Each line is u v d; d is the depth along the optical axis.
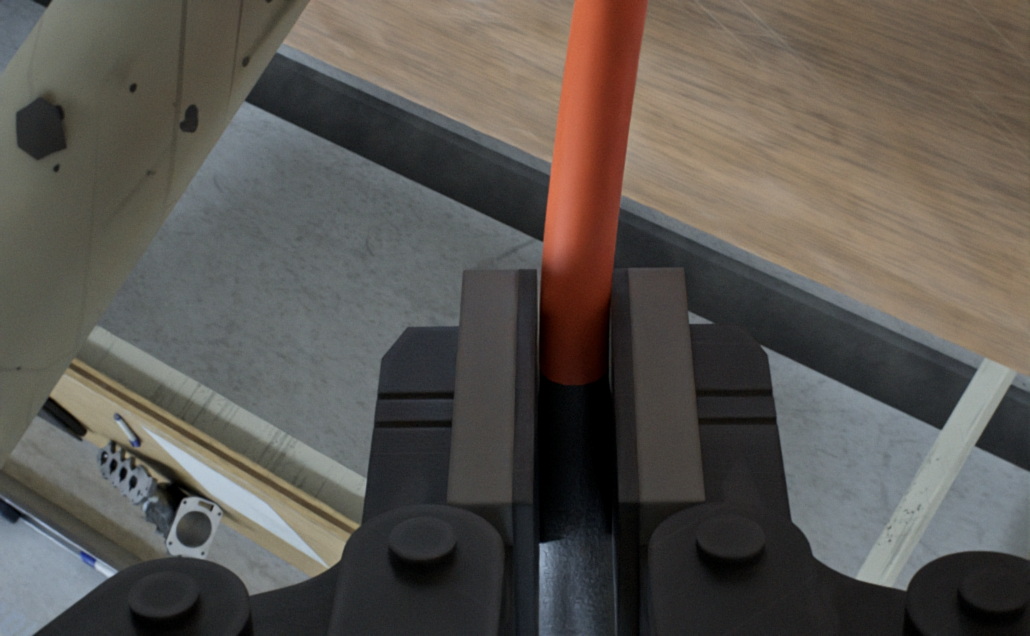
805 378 3.266
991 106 0.649
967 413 2.512
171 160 0.200
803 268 0.866
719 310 3.362
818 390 3.250
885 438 3.181
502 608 0.159
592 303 0.191
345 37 0.956
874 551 2.474
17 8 4.154
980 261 0.755
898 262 0.801
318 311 3.612
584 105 0.188
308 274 3.652
